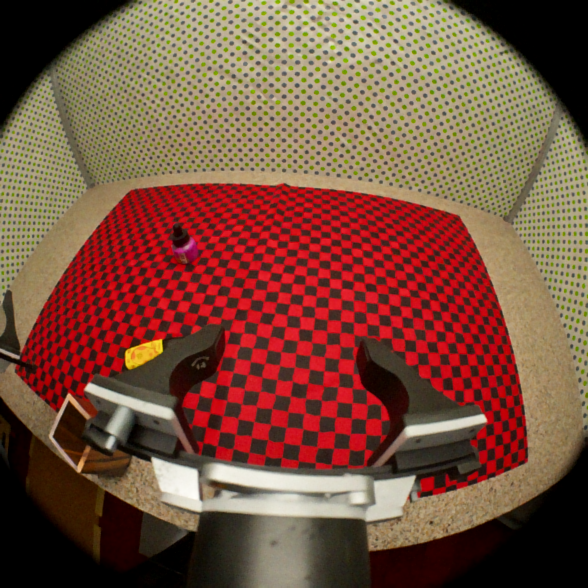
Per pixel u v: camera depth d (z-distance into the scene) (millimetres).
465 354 351
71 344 345
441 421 73
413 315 400
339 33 332
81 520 518
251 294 421
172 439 72
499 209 619
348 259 476
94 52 294
